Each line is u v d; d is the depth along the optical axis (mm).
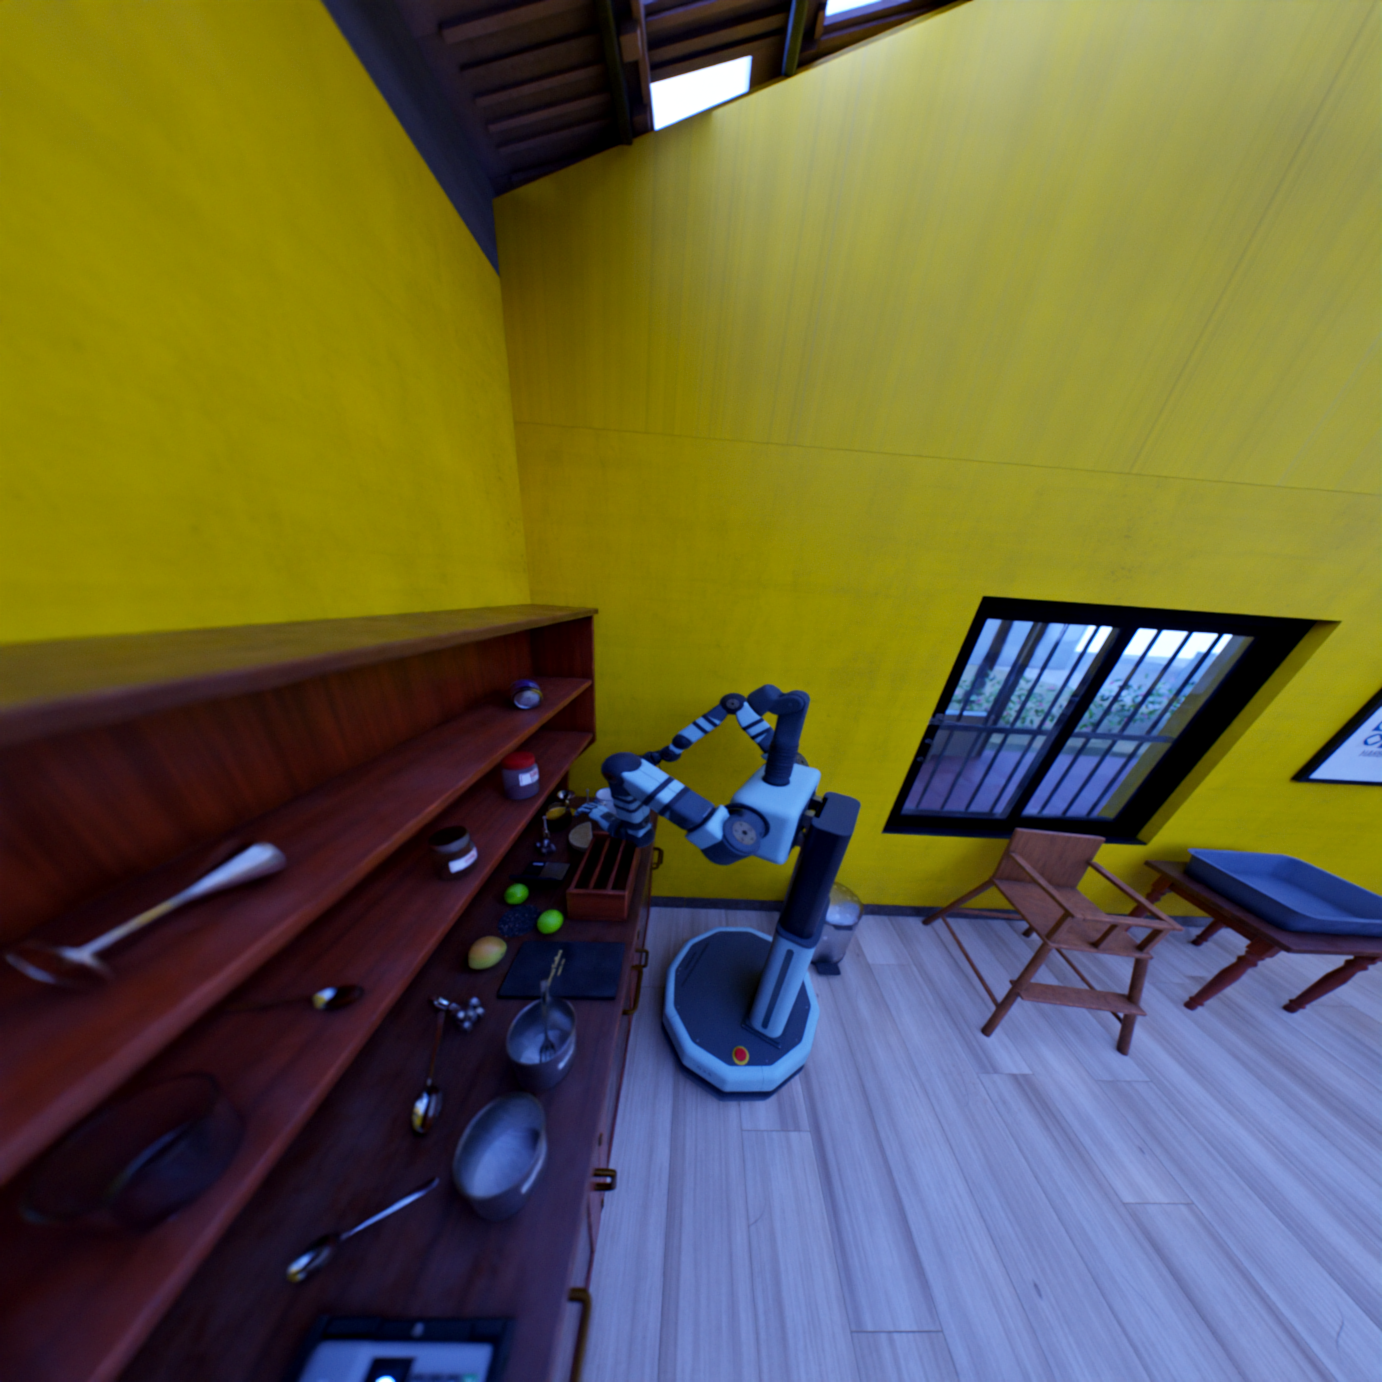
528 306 872
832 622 1207
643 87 704
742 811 810
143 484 350
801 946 934
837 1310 817
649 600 1172
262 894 338
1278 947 1267
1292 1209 1004
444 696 757
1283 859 1567
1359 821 1609
